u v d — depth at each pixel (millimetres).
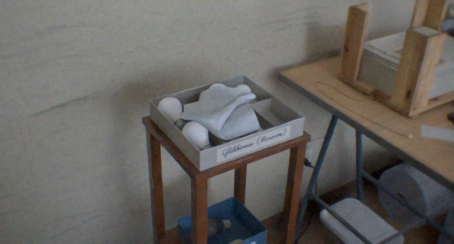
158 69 1384
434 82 1359
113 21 1245
